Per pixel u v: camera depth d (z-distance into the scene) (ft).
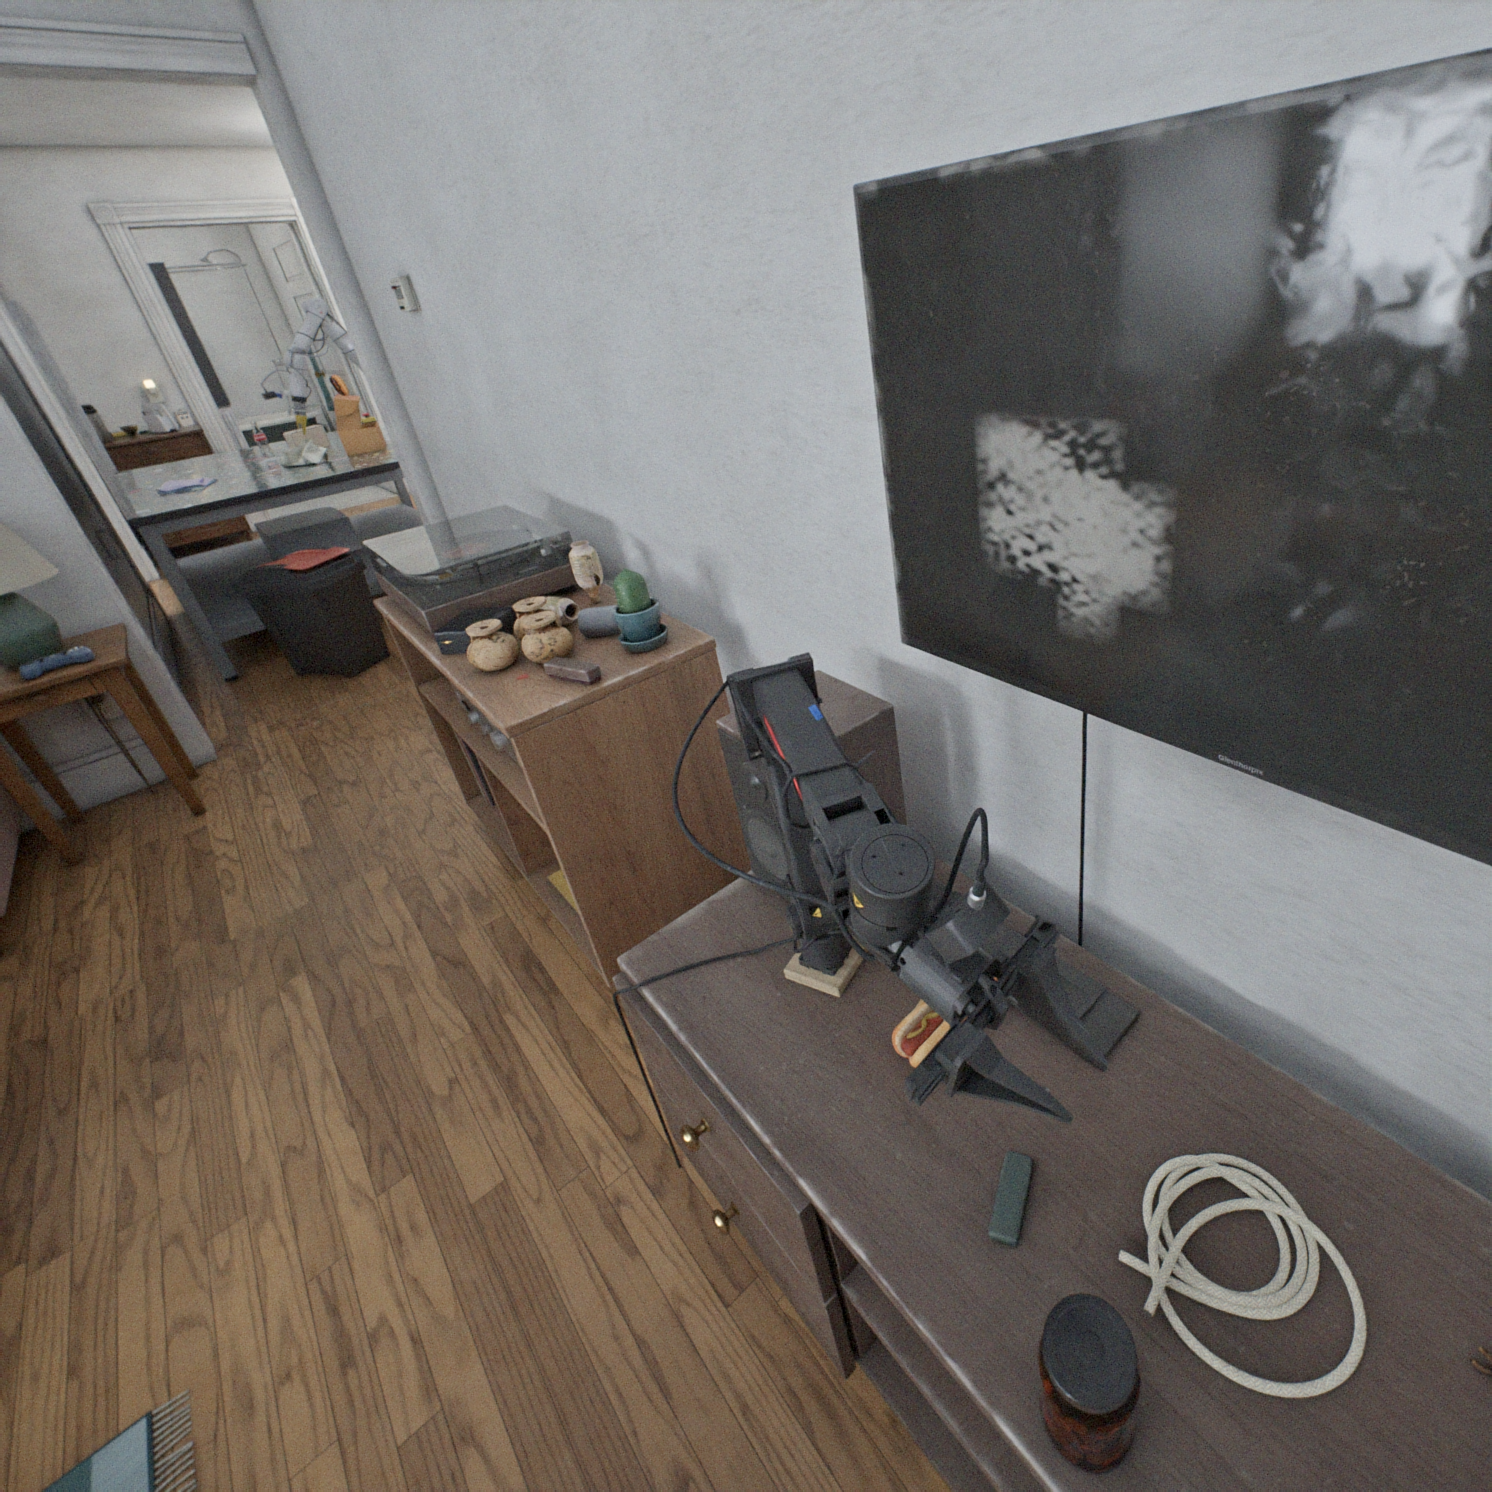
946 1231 2.420
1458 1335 2.078
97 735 8.255
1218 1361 2.058
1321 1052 2.925
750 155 3.307
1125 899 3.391
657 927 5.160
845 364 3.378
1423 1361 2.039
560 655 4.679
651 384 4.706
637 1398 3.458
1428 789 1.941
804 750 2.360
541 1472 3.272
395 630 6.233
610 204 4.262
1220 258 1.819
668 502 5.156
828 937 3.207
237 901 6.732
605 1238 4.053
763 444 4.077
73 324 16.005
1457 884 2.305
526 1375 3.571
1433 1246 2.260
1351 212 1.603
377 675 10.652
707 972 3.414
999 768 3.680
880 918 1.824
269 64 7.782
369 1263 4.058
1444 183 1.481
